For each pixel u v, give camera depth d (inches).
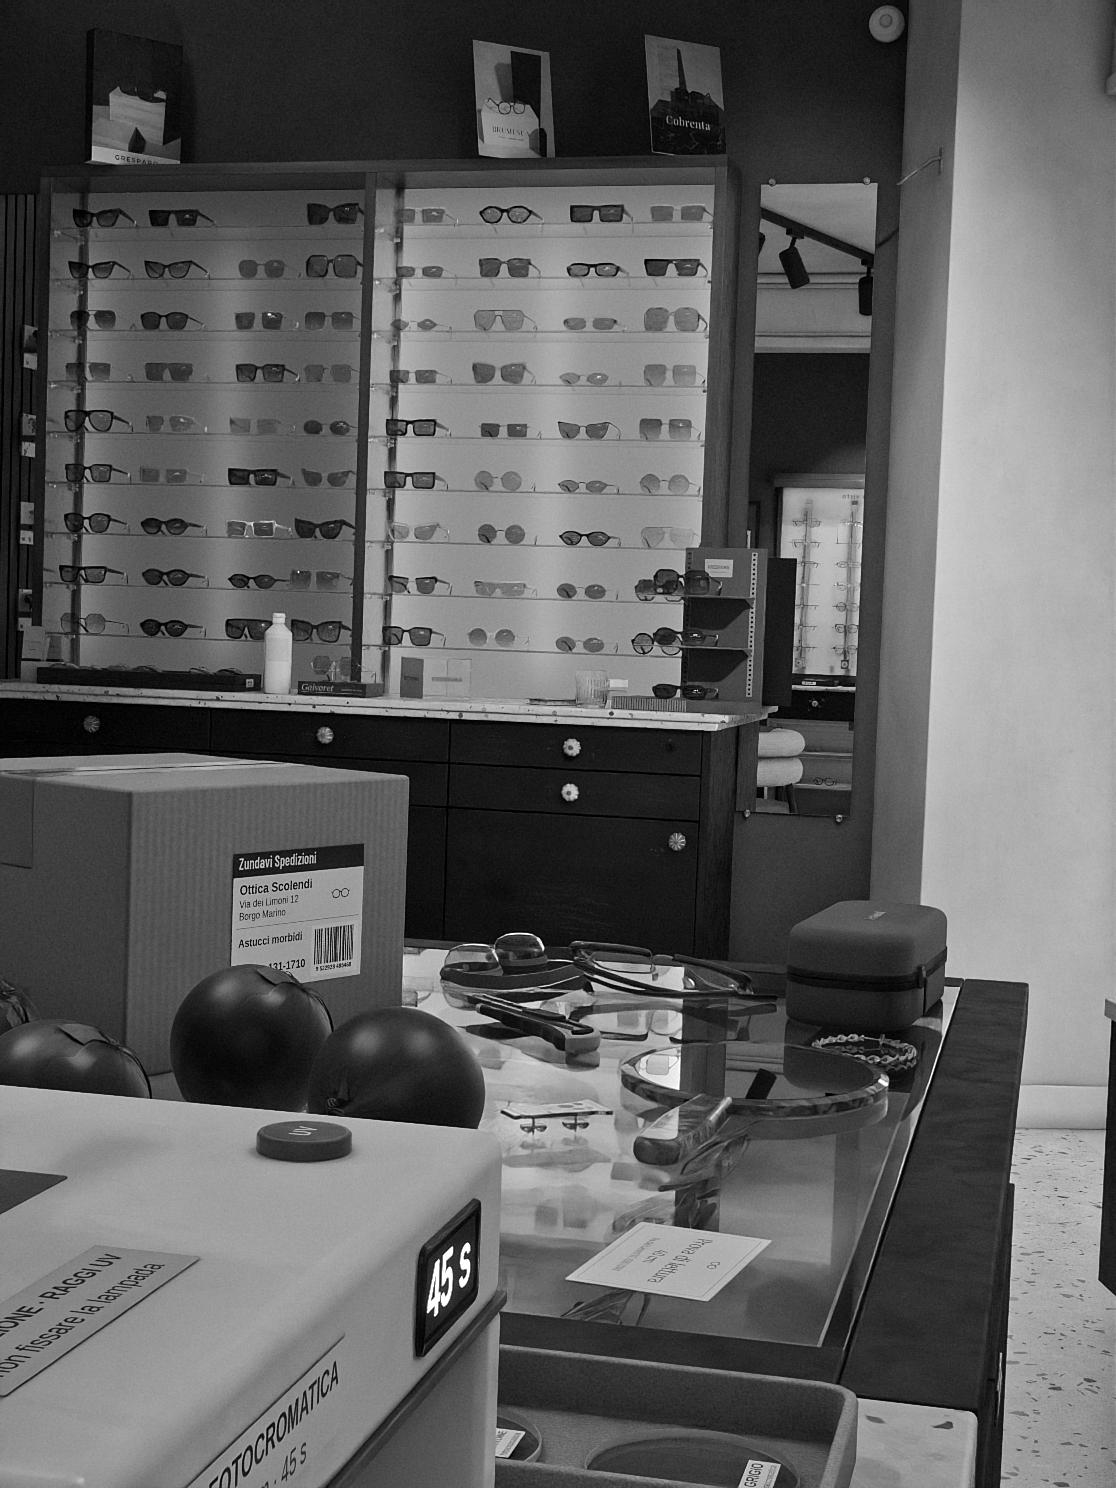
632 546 213.78
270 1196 16.14
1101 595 191.20
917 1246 33.09
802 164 209.46
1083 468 190.37
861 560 209.96
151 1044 43.17
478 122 206.44
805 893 212.83
